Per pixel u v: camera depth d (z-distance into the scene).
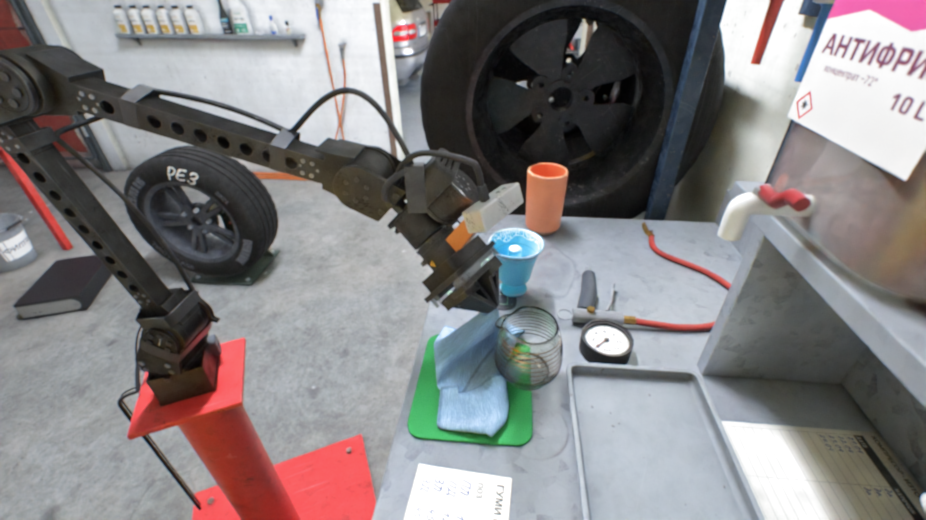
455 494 0.441
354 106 3.046
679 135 0.856
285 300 2.088
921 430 0.451
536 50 0.961
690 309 0.686
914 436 0.459
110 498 1.303
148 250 2.469
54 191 0.576
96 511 1.272
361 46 2.815
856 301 0.279
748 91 0.863
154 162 1.816
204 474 1.365
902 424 0.473
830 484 0.447
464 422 0.500
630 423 0.510
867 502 0.432
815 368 0.548
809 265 0.323
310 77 2.958
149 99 0.493
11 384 1.666
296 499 1.287
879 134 0.262
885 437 0.493
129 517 1.258
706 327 0.639
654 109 0.912
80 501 1.296
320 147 0.492
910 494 0.439
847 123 0.287
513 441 0.490
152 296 0.659
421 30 5.660
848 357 0.532
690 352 0.608
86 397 1.614
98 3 2.808
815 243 0.335
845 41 0.292
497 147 1.020
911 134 0.241
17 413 1.556
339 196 0.498
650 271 0.773
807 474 0.456
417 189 0.484
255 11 2.752
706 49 0.766
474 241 0.543
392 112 3.043
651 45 0.822
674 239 0.865
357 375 1.698
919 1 0.240
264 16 2.764
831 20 0.306
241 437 0.872
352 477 1.342
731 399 0.541
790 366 0.549
